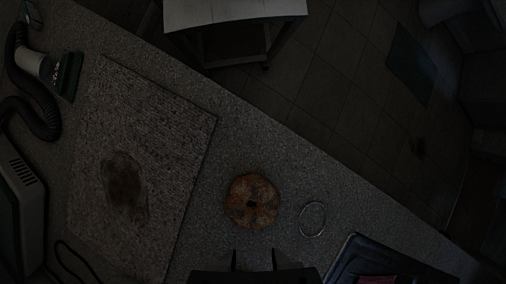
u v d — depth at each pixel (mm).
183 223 373
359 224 407
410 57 1340
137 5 915
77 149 331
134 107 337
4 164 239
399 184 1425
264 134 372
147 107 340
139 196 351
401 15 1311
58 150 335
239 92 1259
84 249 358
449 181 1502
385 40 1315
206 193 372
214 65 1036
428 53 1362
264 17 500
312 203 385
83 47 324
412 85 1360
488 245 1805
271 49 906
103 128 334
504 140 1062
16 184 243
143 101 338
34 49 305
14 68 280
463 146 1494
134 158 345
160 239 361
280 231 391
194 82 354
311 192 389
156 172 351
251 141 371
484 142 1324
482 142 1352
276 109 1287
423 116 1400
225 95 360
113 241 353
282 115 1294
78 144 331
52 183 338
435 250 451
